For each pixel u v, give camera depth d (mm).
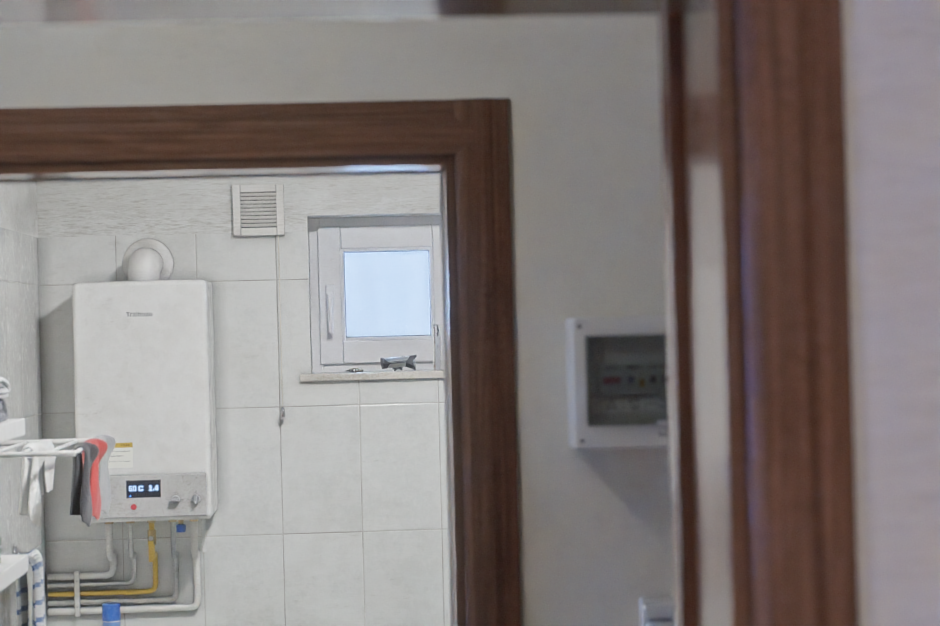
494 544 3084
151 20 1717
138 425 6006
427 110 3088
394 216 6506
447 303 3126
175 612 6296
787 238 1587
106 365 6003
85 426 5998
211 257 6311
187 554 6300
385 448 6336
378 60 3094
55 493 6278
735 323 1598
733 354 1598
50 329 6281
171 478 6003
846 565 1593
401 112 3086
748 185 1588
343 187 6335
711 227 1643
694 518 1788
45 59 3066
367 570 6330
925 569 1605
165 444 6010
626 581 3109
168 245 6303
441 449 6346
